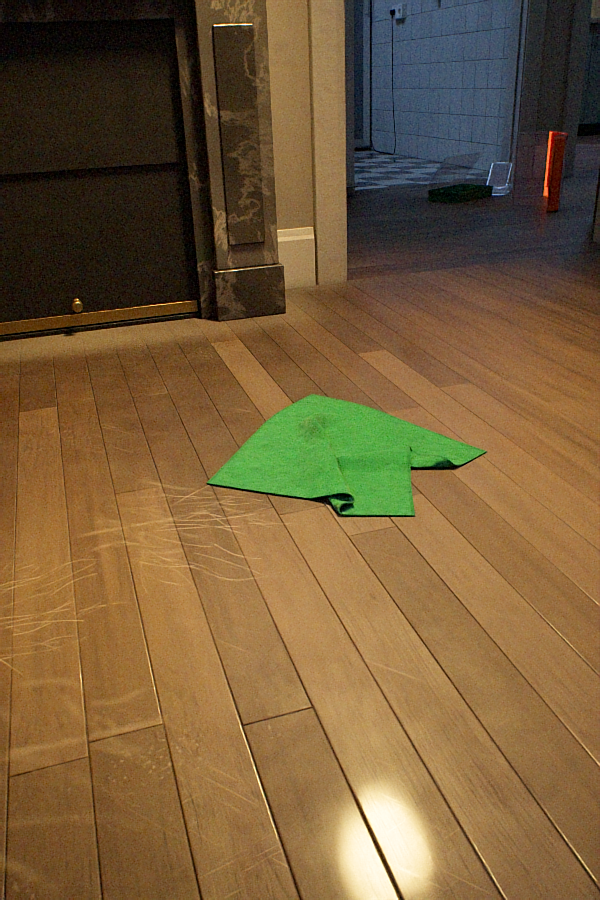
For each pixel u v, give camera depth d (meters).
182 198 1.922
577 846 0.622
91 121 1.785
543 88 4.125
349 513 1.101
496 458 1.244
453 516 1.088
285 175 2.171
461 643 0.847
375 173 4.834
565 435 1.311
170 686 0.805
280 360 1.716
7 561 1.029
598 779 0.679
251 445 1.319
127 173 1.861
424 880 0.601
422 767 0.698
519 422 1.367
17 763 0.721
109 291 1.961
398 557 1.002
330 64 2.071
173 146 1.861
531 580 0.945
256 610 0.913
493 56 4.461
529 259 2.517
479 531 1.050
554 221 3.111
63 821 0.662
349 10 3.582
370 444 1.304
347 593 0.937
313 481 1.181
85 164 1.818
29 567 1.014
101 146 1.813
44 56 1.705
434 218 3.283
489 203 3.589
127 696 0.794
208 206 1.921
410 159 5.519
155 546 1.048
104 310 1.976
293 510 1.121
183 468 1.256
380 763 0.704
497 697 0.772
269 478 1.206
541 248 2.661
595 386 1.505
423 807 0.660
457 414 1.409
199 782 0.693
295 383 1.584
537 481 1.170
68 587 0.970
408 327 1.900
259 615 0.905
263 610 0.913
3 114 1.727
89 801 0.679
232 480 1.205
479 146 4.760
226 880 0.607
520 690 0.780
